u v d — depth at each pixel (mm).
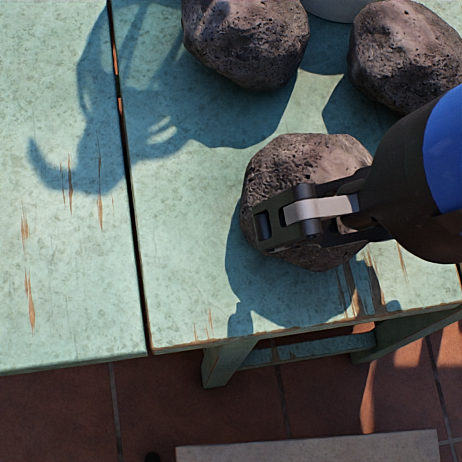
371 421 1138
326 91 497
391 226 284
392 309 443
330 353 1005
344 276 448
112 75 488
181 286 436
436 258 283
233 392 1137
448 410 1155
